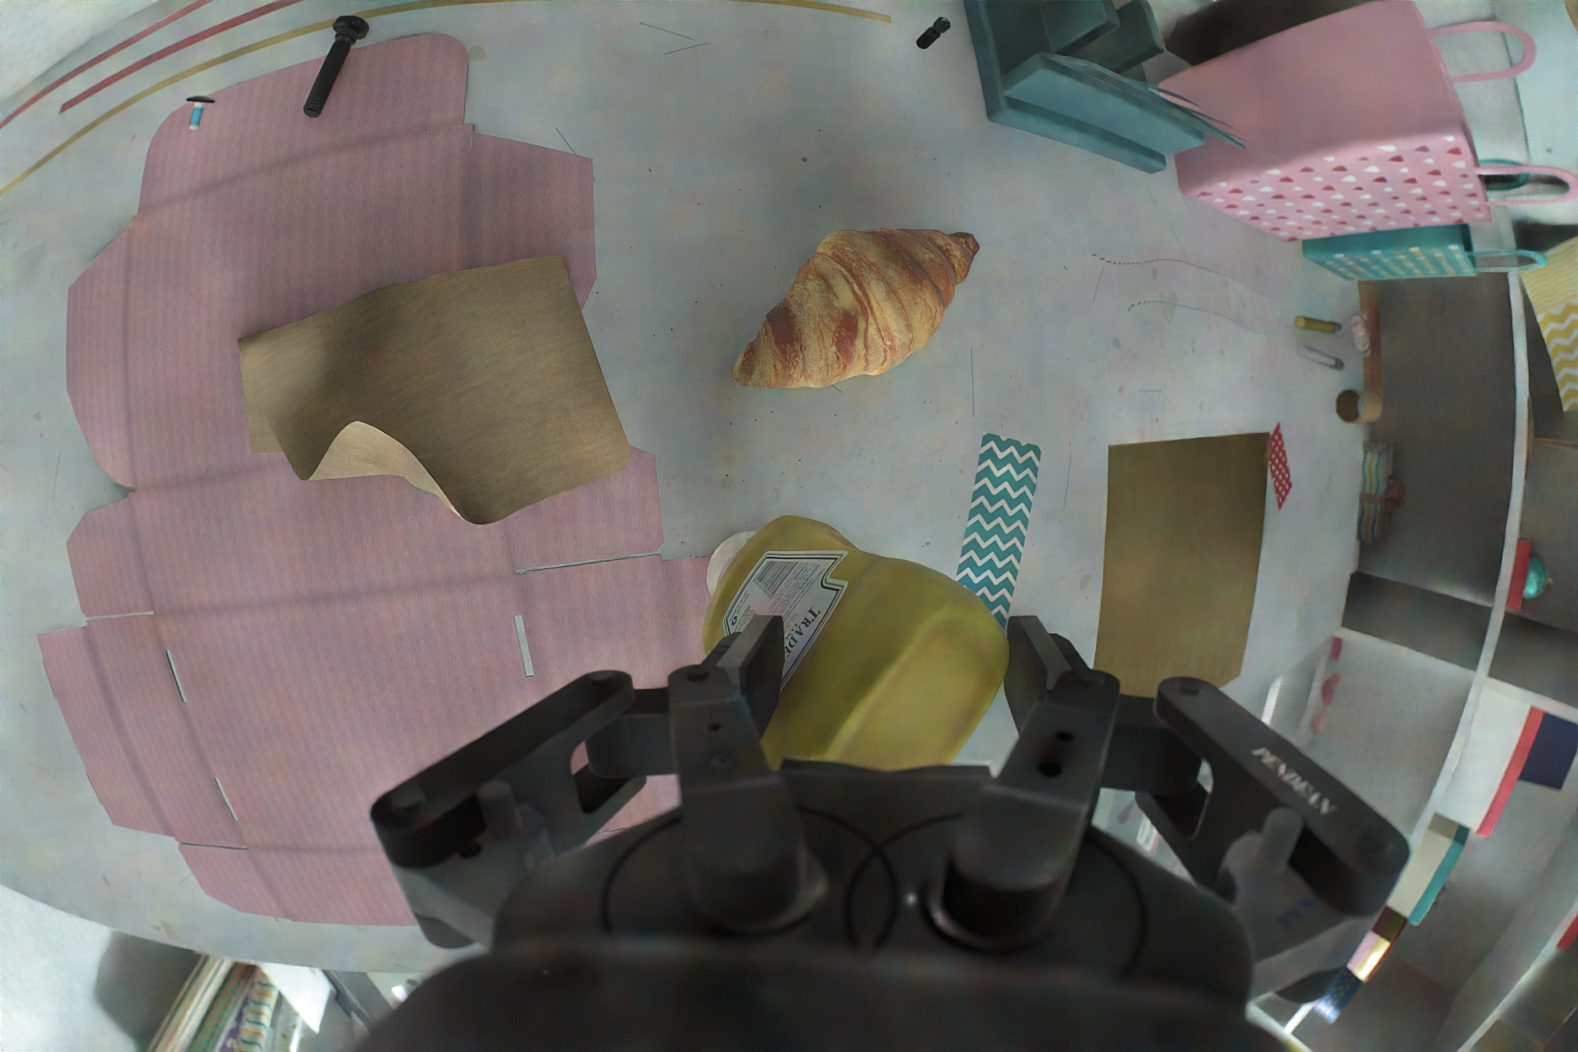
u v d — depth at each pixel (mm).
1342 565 498
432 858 60
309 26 154
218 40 135
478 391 207
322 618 206
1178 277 322
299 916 213
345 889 222
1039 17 240
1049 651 108
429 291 191
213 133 149
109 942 340
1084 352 302
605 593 243
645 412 238
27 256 111
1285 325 380
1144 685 370
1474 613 441
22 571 137
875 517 277
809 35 227
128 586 168
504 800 68
